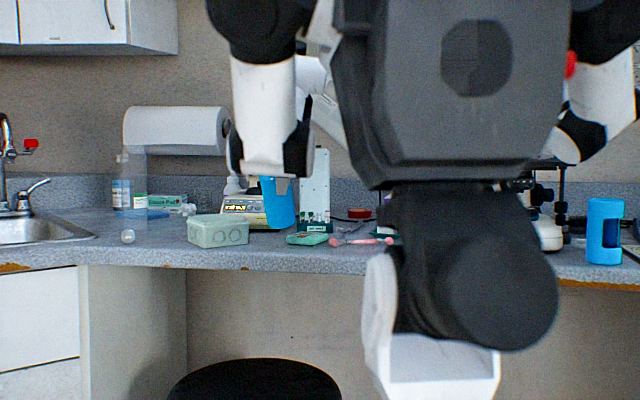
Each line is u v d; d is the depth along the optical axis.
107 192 2.142
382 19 0.734
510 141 0.749
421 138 0.736
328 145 2.013
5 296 1.456
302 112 1.187
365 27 0.787
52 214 1.941
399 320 0.816
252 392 1.442
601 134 1.072
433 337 0.802
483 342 0.656
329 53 0.903
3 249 1.471
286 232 1.667
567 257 1.386
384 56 0.726
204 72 2.060
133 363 1.803
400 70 0.722
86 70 2.132
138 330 1.824
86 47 1.862
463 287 0.659
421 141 0.737
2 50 1.994
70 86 2.149
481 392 0.880
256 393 1.436
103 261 1.493
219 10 0.813
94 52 2.013
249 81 0.919
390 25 0.714
